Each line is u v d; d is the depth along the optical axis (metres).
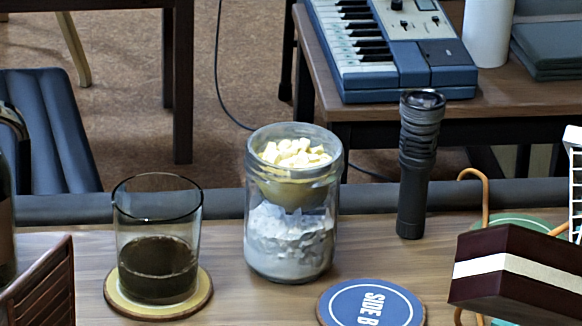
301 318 1.276
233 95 3.538
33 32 3.774
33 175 2.354
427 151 1.333
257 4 3.977
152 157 3.278
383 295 1.299
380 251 1.368
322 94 2.087
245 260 1.346
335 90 2.098
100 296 1.289
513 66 2.187
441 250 1.374
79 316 1.264
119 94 3.517
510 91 2.119
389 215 1.421
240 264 1.340
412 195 1.361
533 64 2.154
